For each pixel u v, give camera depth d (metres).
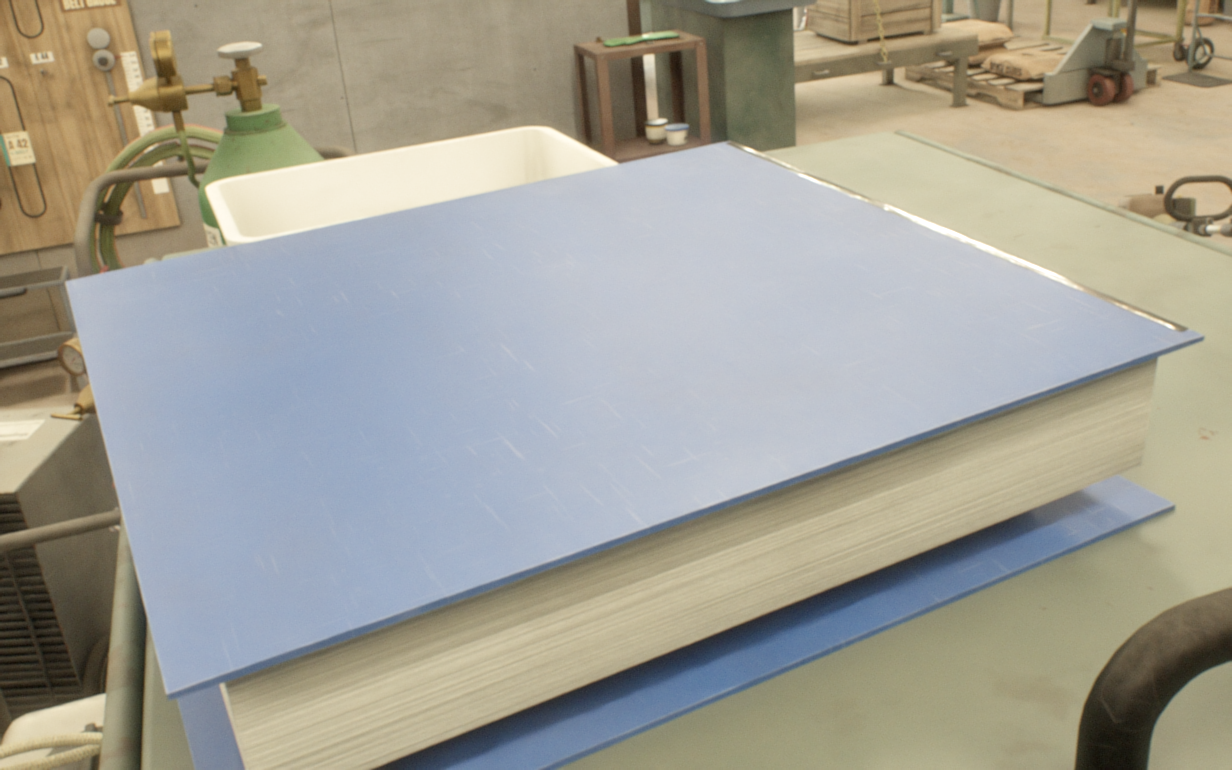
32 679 2.652
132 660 0.377
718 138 4.854
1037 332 0.385
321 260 0.487
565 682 0.317
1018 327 0.389
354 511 0.315
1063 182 5.595
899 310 0.407
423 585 0.284
